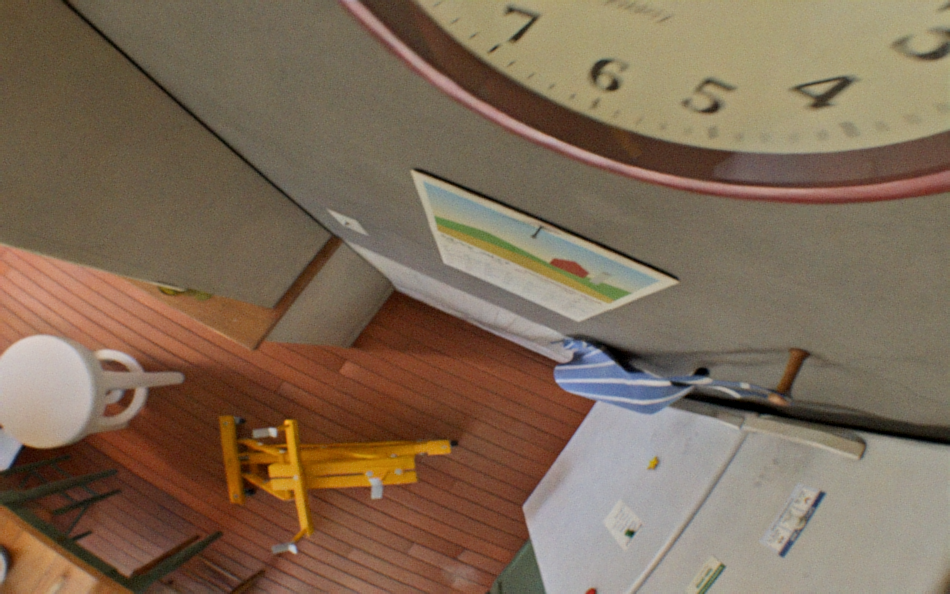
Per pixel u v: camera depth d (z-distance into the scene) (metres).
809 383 0.558
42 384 1.420
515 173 0.347
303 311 1.345
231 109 0.489
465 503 1.890
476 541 1.851
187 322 2.049
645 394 0.813
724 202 0.254
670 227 0.319
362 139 0.415
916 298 0.242
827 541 0.476
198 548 1.612
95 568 1.142
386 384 2.003
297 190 0.825
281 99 0.395
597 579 0.895
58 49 0.359
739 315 0.433
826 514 0.512
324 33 0.253
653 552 0.801
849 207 0.201
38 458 1.869
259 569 1.793
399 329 2.060
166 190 0.628
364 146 0.432
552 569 1.122
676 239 0.334
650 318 0.609
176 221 0.688
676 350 0.743
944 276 0.207
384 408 1.979
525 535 1.860
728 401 1.074
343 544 1.835
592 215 0.362
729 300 0.406
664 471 1.004
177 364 2.002
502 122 0.216
